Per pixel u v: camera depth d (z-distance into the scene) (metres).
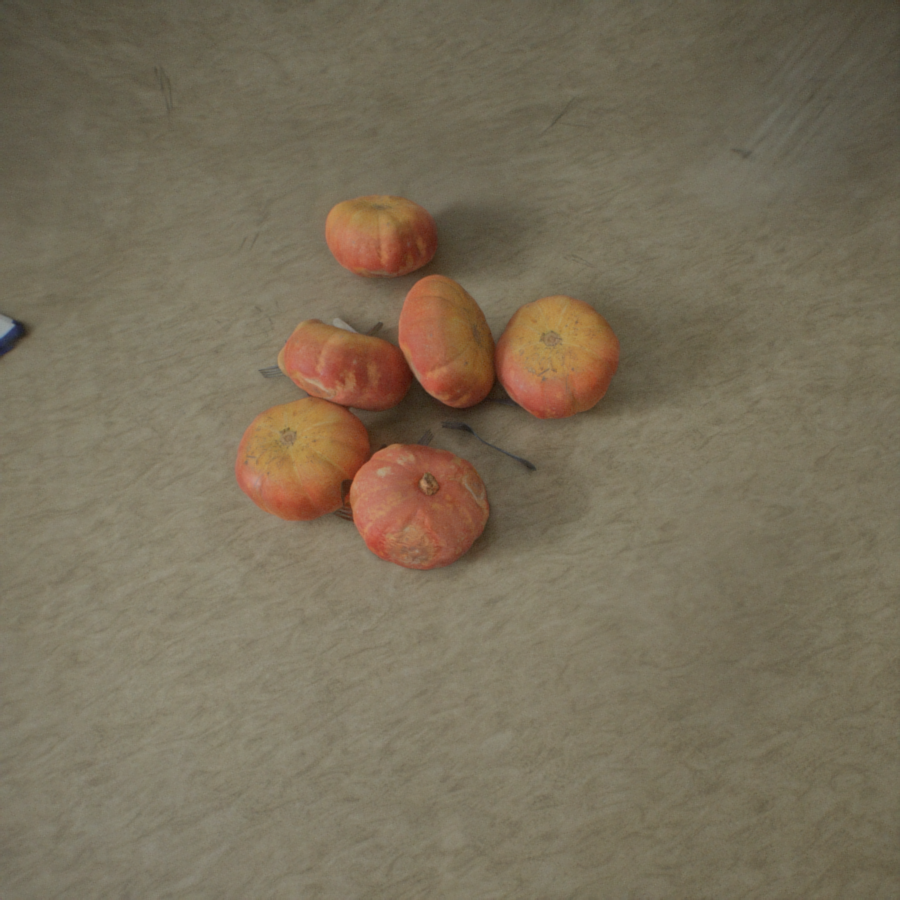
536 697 0.771
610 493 0.869
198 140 1.153
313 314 1.000
